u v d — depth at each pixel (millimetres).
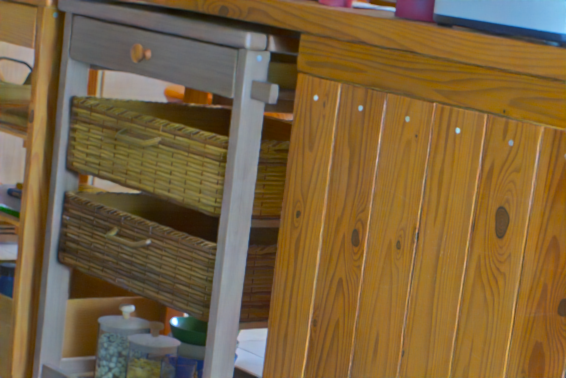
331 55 2313
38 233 2949
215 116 3036
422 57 2183
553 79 2032
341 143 2310
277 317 2431
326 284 2348
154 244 2651
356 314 2306
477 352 2139
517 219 2077
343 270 2320
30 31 2881
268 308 2640
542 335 2056
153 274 2670
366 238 2283
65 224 2841
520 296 2080
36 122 2890
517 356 2088
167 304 2630
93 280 3412
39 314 2904
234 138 2481
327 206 2338
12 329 2973
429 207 2190
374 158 2262
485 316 2125
